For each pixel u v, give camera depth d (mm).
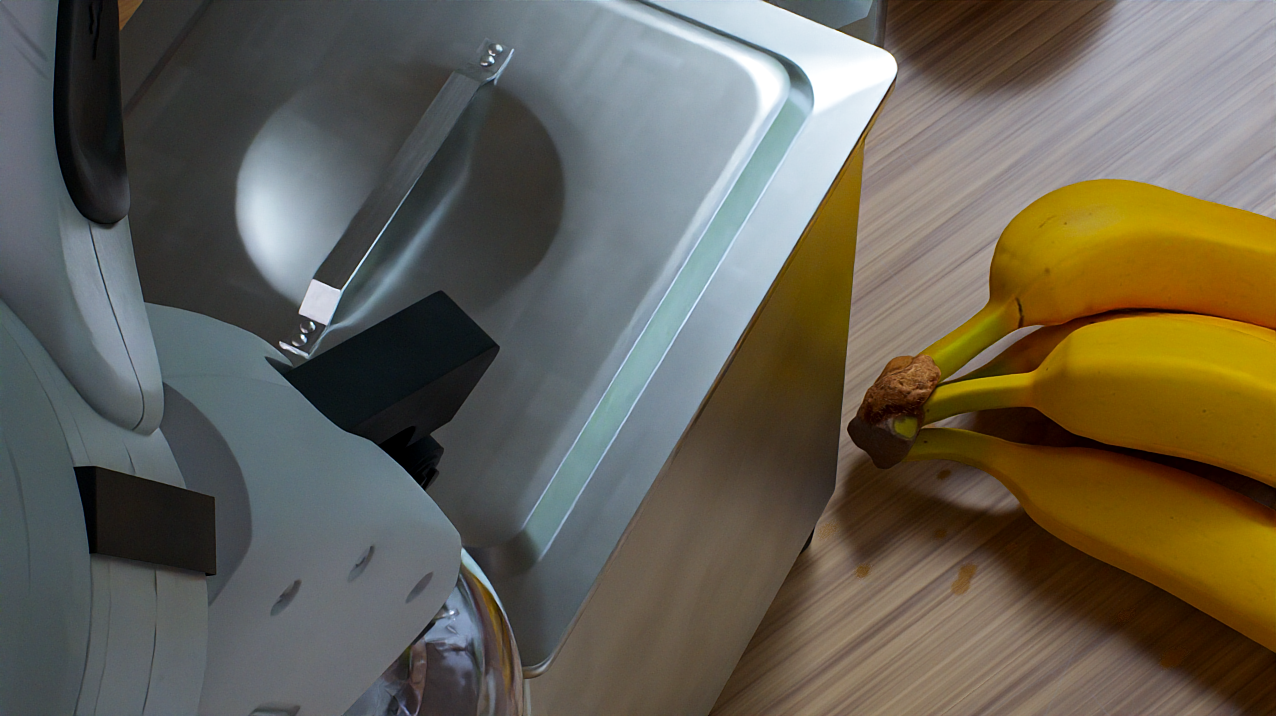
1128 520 936
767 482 863
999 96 1041
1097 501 938
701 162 762
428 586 485
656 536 776
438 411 507
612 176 760
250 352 462
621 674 800
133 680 356
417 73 775
